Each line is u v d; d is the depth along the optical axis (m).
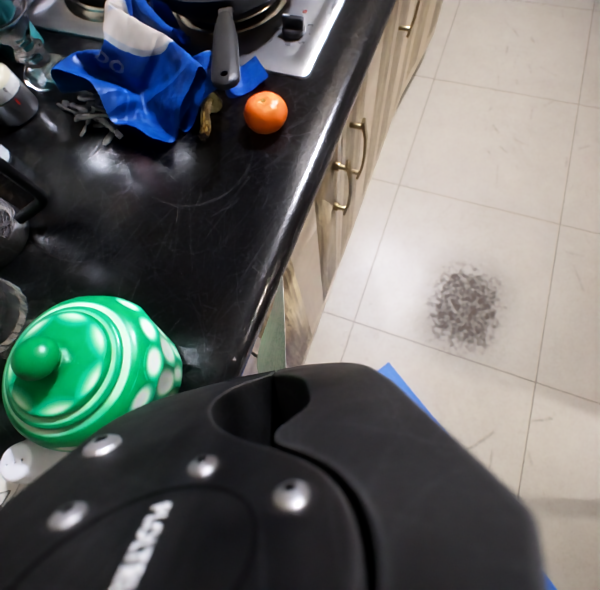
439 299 1.220
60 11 0.570
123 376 0.245
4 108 0.461
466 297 1.214
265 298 0.375
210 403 0.074
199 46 0.505
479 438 1.061
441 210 1.340
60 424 0.232
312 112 0.449
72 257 0.407
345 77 0.465
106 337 0.246
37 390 0.233
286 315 0.615
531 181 1.347
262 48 0.496
